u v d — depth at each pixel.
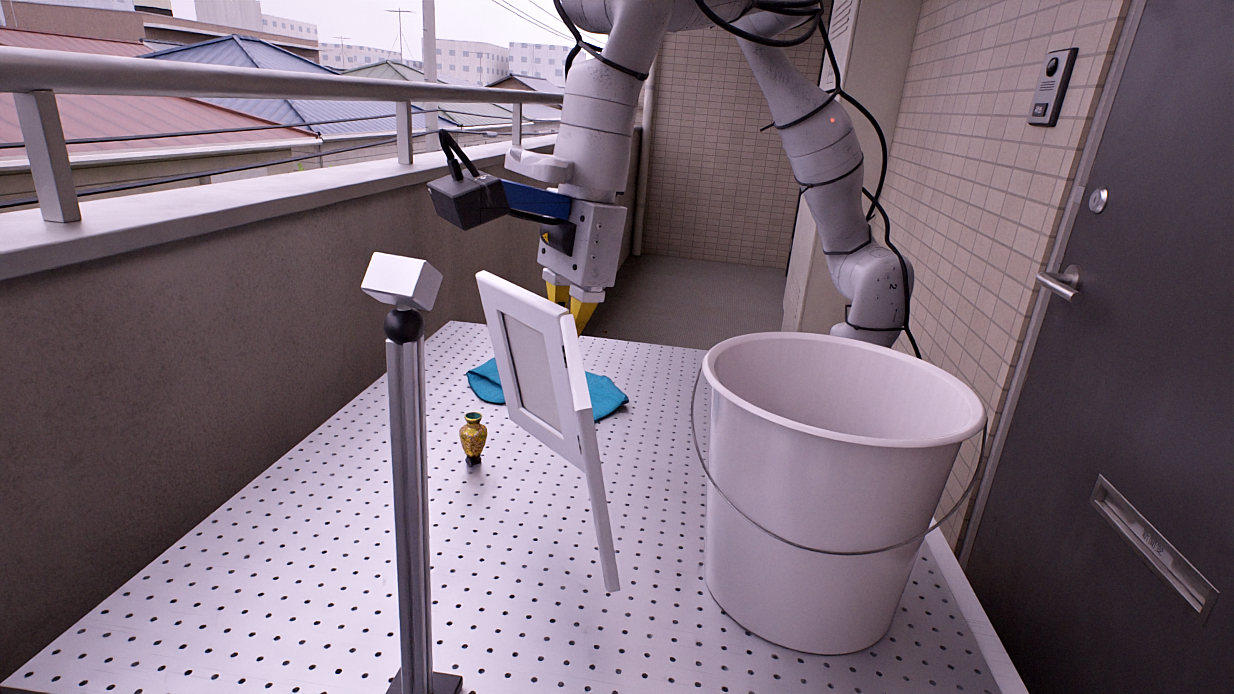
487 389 1.188
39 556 0.777
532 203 0.609
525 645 0.659
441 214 0.595
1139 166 0.964
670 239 5.548
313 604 0.690
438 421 1.079
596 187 0.615
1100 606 0.926
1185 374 0.820
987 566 1.271
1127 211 0.978
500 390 1.188
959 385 0.694
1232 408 0.744
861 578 0.635
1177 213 0.872
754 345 0.790
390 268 0.442
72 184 0.816
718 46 5.007
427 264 0.440
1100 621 0.922
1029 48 1.373
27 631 0.776
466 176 0.585
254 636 0.646
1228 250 0.779
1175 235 0.870
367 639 0.652
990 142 1.510
